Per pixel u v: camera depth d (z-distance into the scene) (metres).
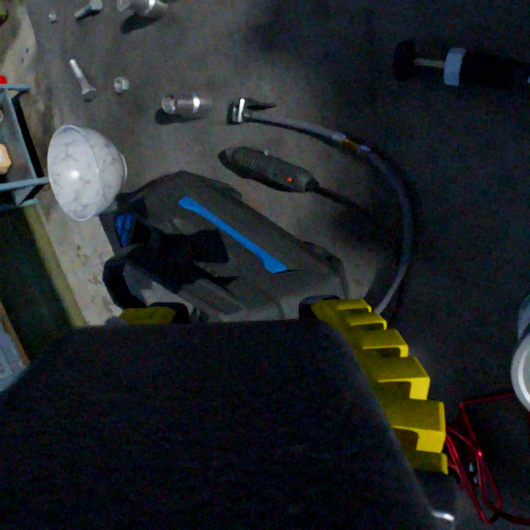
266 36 0.303
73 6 0.439
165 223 0.286
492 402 0.287
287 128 0.323
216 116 0.362
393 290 0.299
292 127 0.320
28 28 1.987
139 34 0.386
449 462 0.301
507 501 0.301
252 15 0.303
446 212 0.268
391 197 0.290
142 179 0.457
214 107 0.360
